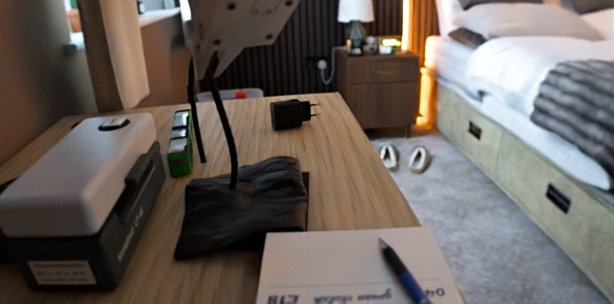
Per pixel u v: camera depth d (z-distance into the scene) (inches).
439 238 60.93
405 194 74.03
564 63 48.01
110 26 34.85
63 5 32.21
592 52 59.88
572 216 49.86
